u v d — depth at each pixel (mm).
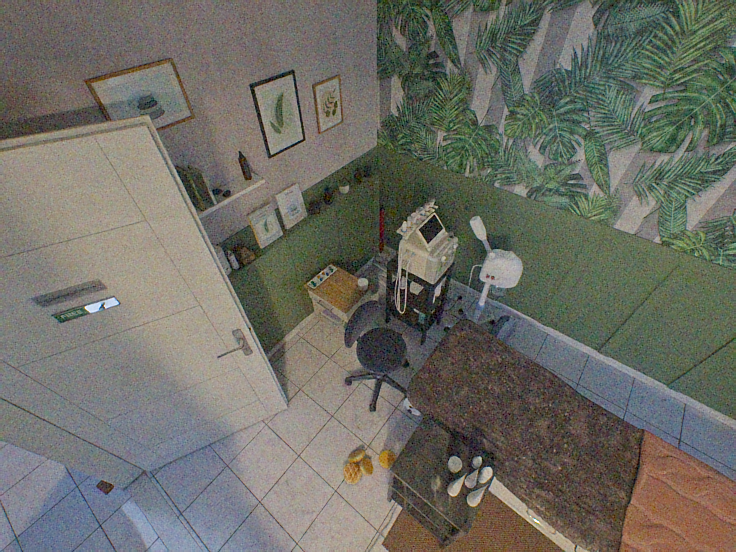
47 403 1449
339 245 2859
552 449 1680
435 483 1487
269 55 1738
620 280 2232
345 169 2630
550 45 1732
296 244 2396
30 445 1538
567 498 1537
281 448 2276
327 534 1958
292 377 2625
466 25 1912
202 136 1652
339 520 2002
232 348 1746
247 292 2229
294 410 2450
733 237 1733
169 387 1730
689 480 1566
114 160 974
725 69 1420
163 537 1958
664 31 1462
